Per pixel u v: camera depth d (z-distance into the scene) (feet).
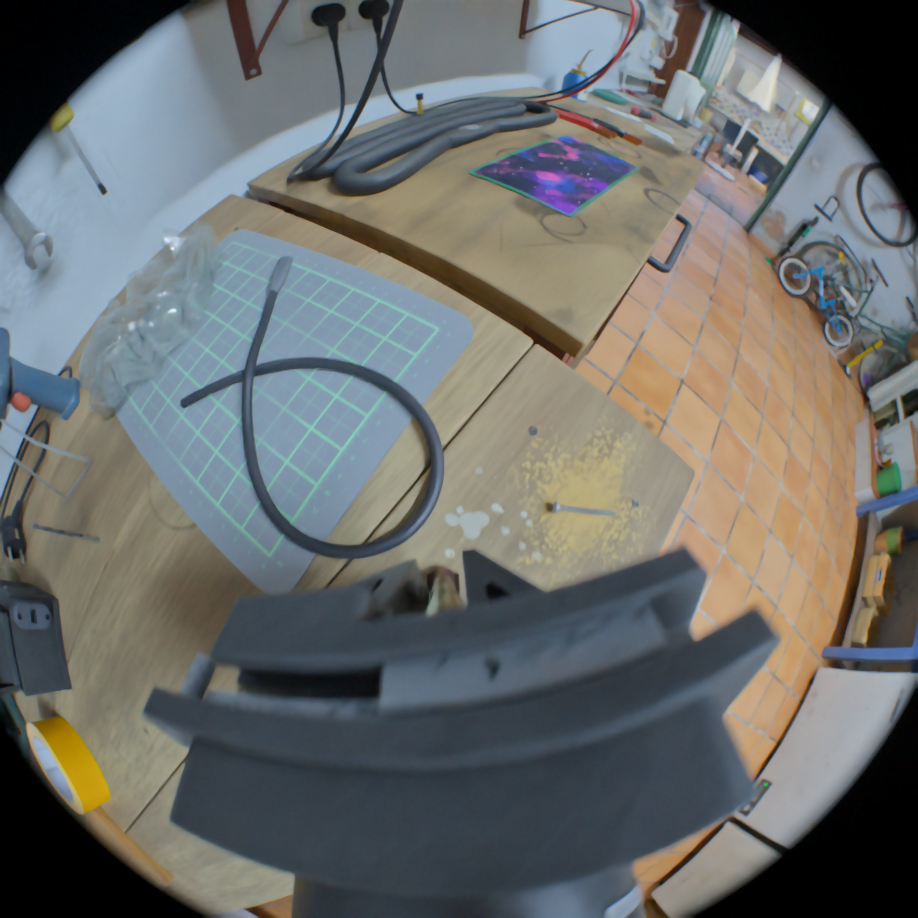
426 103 1.353
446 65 1.133
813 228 3.759
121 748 0.373
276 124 0.897
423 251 0.842
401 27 0.726
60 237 0.444
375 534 0.612
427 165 0.992
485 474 0.649
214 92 0.538
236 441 0.646
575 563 0.603
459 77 1.278
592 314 0.776
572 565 0.602
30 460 0.608
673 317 4.446
